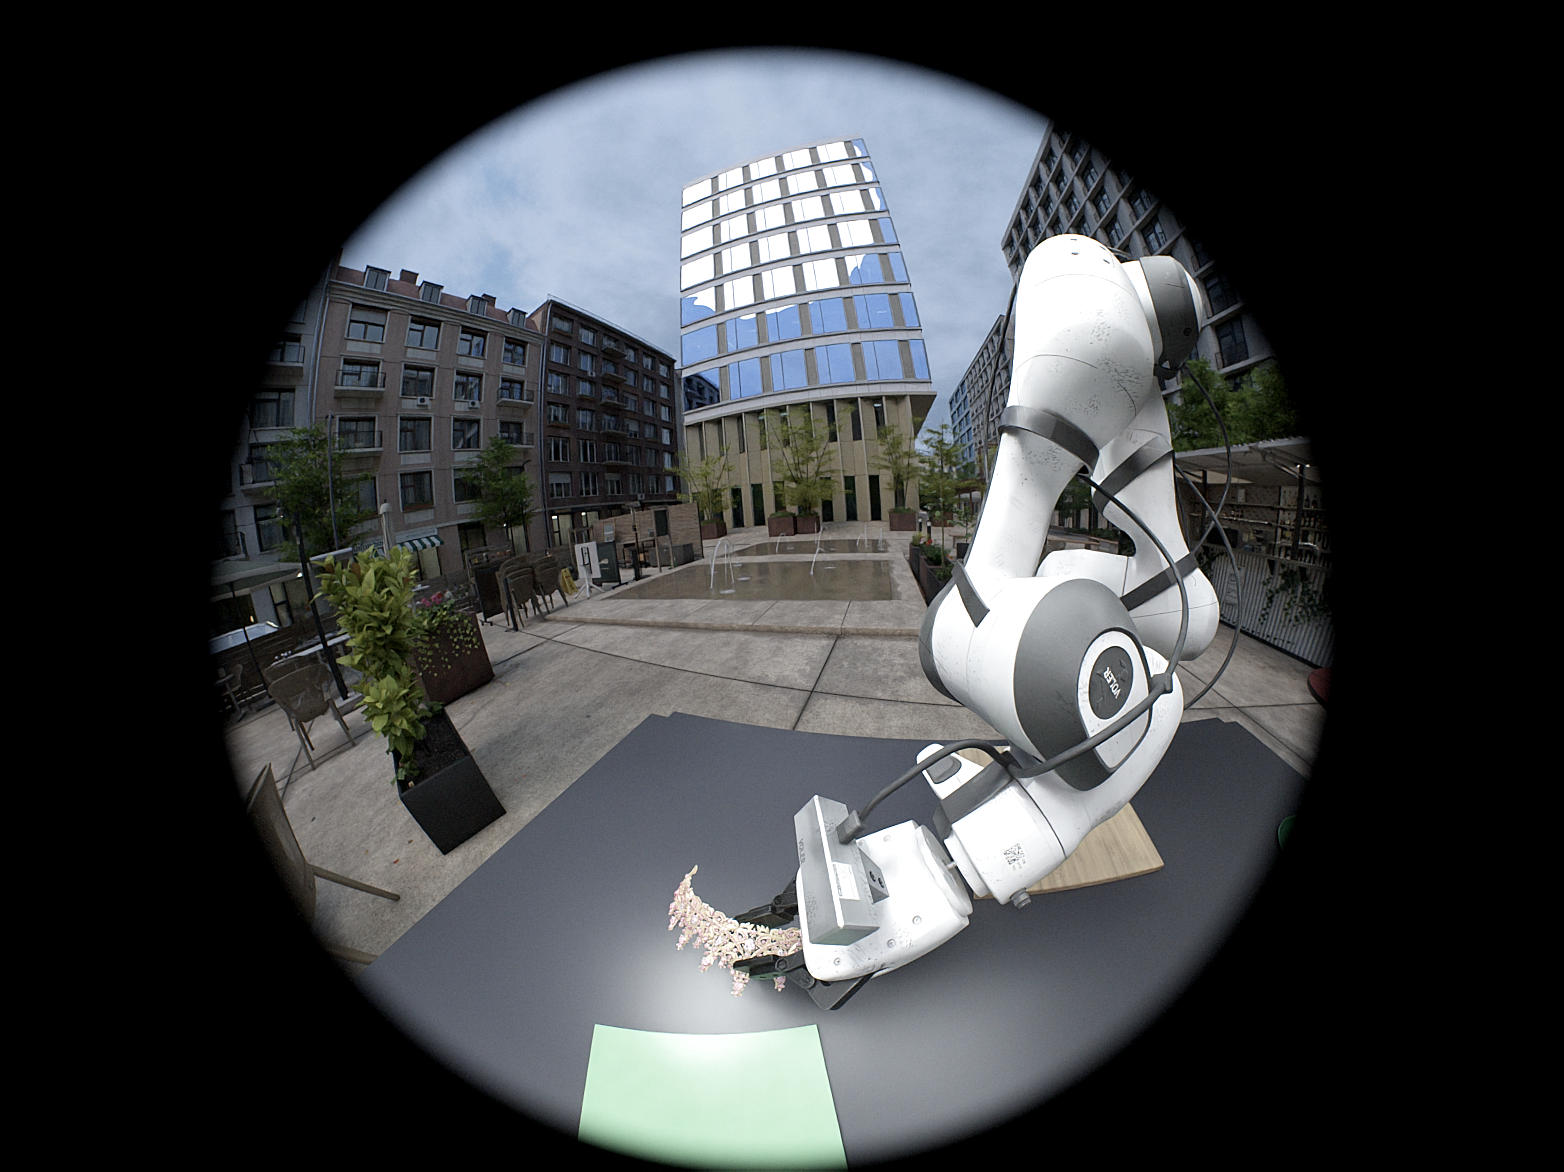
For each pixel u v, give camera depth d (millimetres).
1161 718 96
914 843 167
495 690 2425
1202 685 1152
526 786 1348
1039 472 187
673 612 4321
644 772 571
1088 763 94
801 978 127
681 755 624
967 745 137
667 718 758
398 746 740
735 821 457
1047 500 195
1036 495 196
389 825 762
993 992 139
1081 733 93
